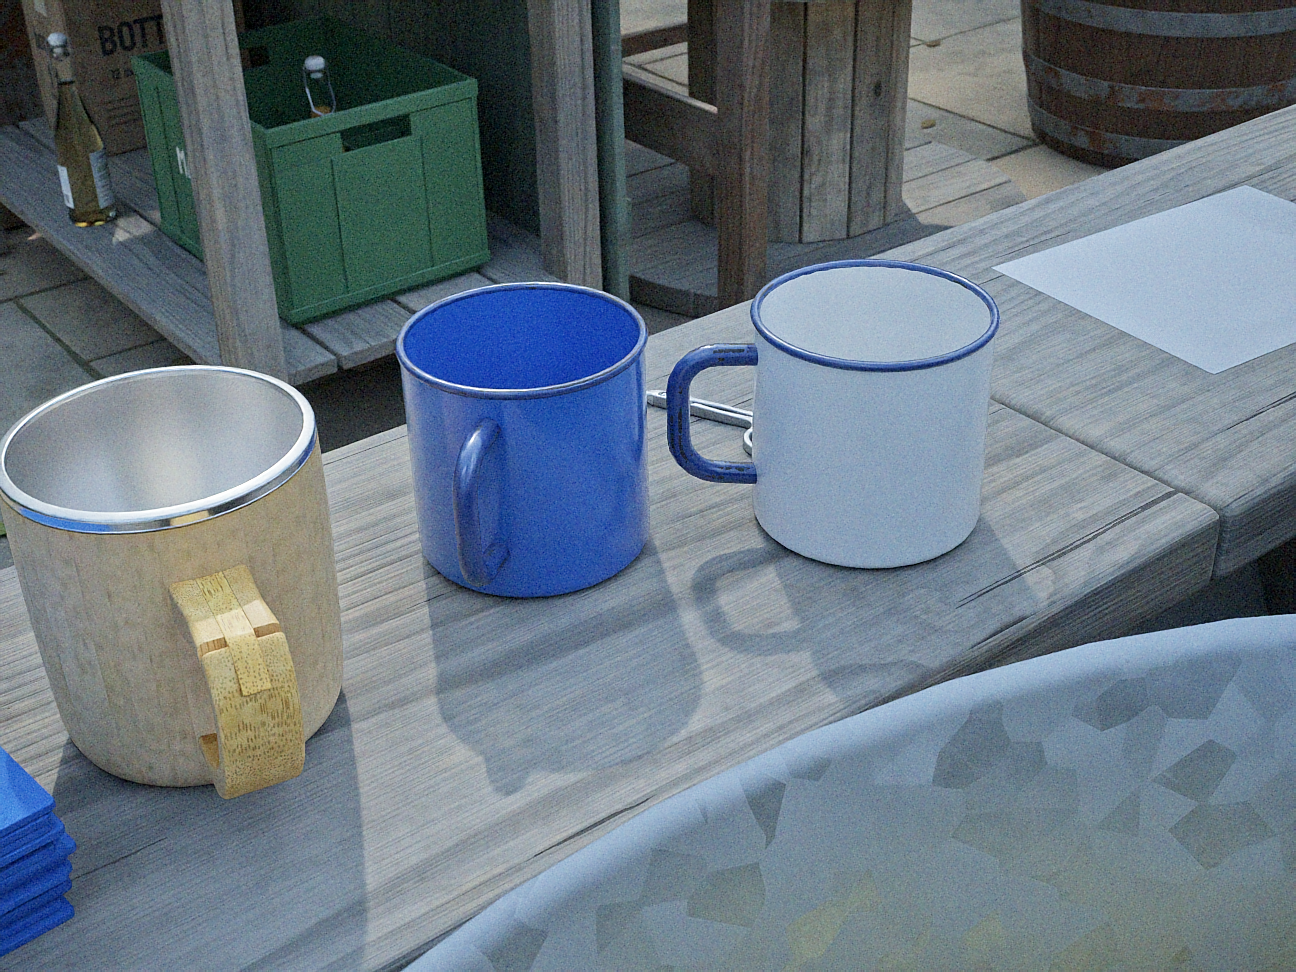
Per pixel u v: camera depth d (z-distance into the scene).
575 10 2.179
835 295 0.610
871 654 0.541
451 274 2.360
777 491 0.582
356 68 2.494
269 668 0.431
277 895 0.457
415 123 2.219
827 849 0.403
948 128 3.416
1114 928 0.451
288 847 0.473
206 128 1.937
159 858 0.470
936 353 0.611
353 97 2.532
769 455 0.579
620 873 0.366
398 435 0.668
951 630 0.551
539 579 0.564
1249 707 0.433
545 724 0.516
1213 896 0.454
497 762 0.501
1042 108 3.283
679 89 3.657
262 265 2.051
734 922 0.393
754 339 0.575
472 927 0.348
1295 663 0.429
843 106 2.718
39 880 0.442
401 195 2.249
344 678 0.537
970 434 0.566
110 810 0.487
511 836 0.474
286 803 0.488
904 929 0.424
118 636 0.459
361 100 2.515
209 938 0.444
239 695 0.428
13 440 0.479
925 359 0.540
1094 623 0.583
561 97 2.220
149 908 0.454
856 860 0.409
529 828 0.477
